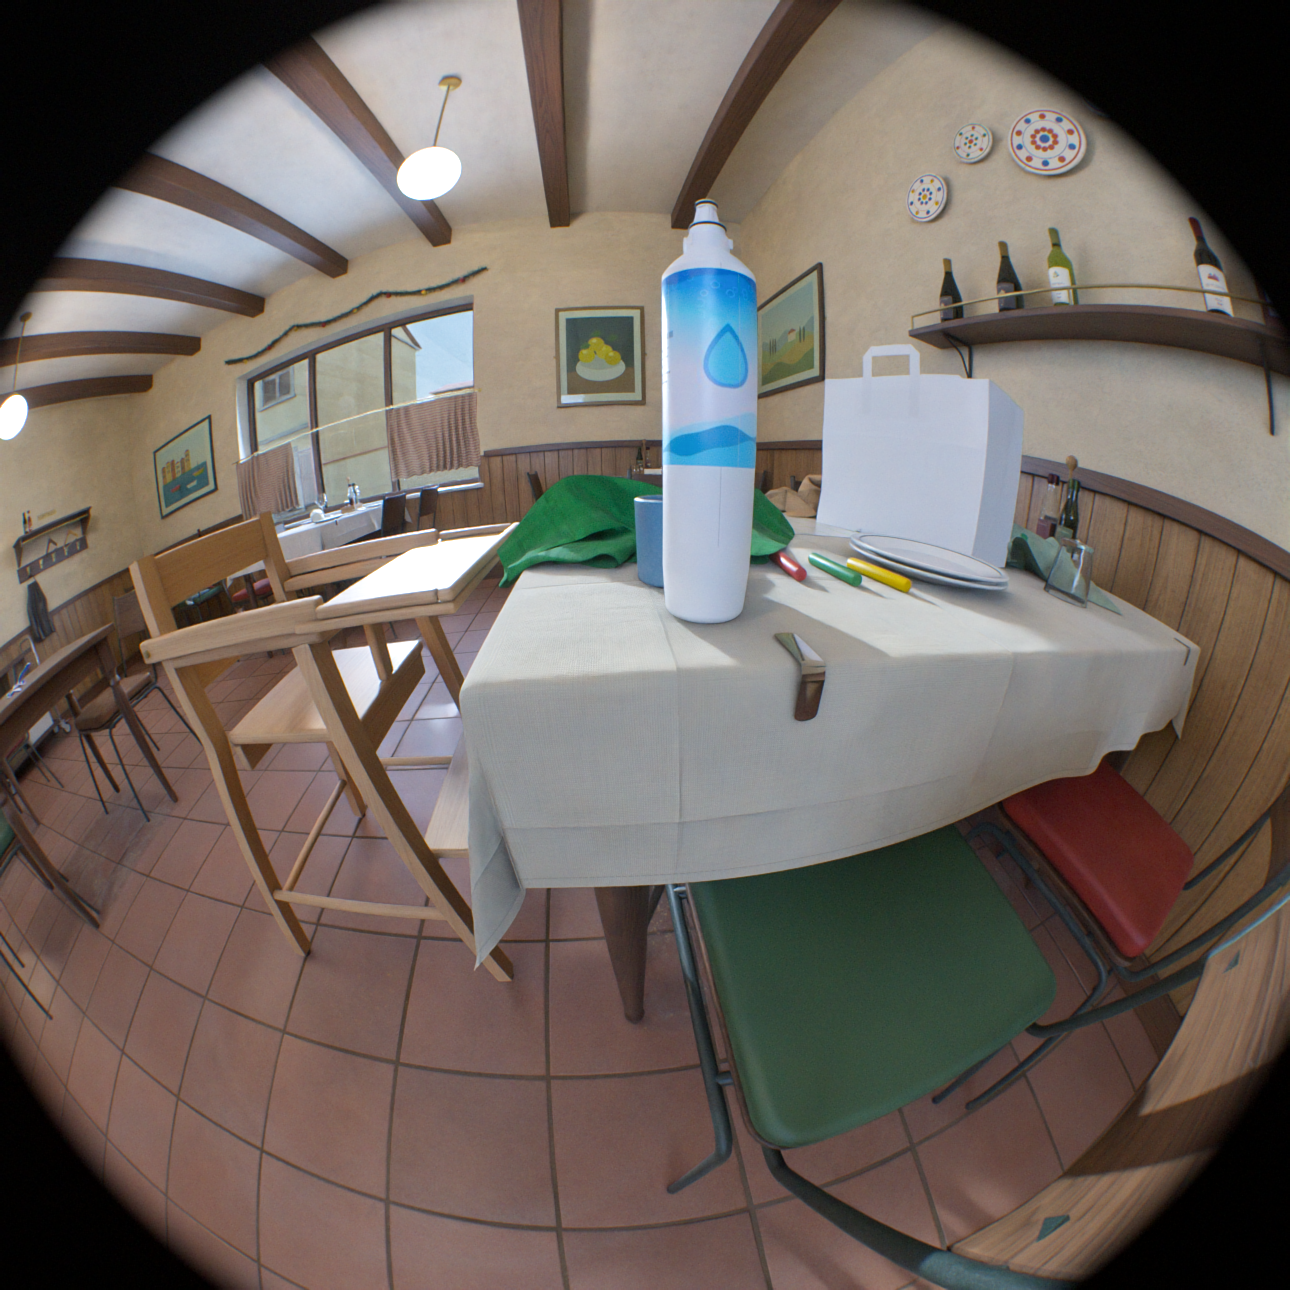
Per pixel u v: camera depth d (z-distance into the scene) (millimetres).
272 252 978
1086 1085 246
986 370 758
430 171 584
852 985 297
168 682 1827
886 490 559
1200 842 291
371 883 852
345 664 648
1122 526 498
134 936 434
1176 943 275
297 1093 356
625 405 2693
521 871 252
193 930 562
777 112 599
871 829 266
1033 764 293
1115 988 395
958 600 327
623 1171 373
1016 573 508
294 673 624
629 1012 584
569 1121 451
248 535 516
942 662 218
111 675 635
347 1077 431
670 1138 428
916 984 283
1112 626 321
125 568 1964
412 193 665
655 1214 300
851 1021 267
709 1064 289
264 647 366
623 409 2707
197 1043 322
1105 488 508
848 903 377
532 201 1535
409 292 1879
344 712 431
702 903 403
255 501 2400
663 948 769
